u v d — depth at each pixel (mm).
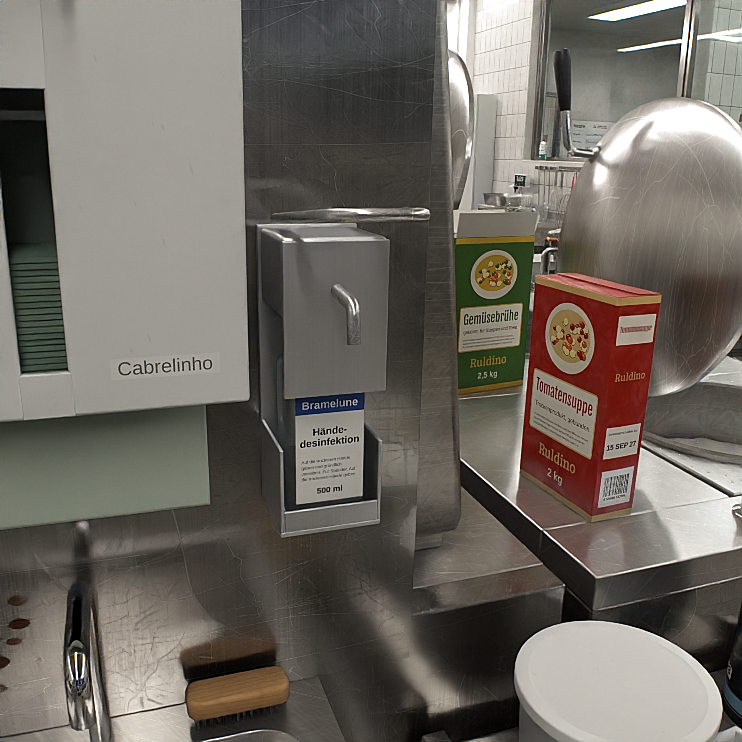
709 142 1024
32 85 411
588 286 939
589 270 1231
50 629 629
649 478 1097
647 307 893
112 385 473
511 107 6834
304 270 523
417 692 791
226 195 464
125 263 455
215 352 490
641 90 8442
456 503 799
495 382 1501
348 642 737
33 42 405
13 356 448
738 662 809
